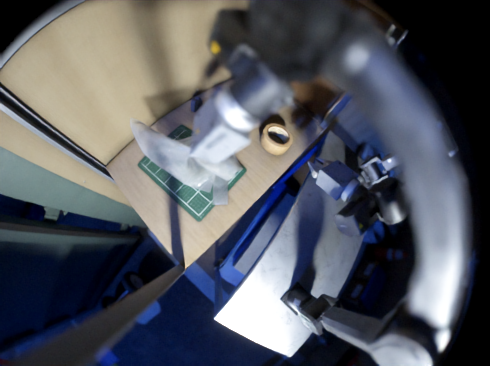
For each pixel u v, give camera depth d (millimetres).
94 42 112
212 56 356
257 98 110
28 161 188
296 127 466
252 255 939
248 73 96
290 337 369
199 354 1103
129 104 339
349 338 126
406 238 896
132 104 347
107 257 1002
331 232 421
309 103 460
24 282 314
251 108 123
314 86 376
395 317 78
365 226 192
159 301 1193
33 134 157
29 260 332
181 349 1112
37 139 175
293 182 1349
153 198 425
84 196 472
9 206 865
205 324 1160
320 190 443
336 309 202
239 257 983
